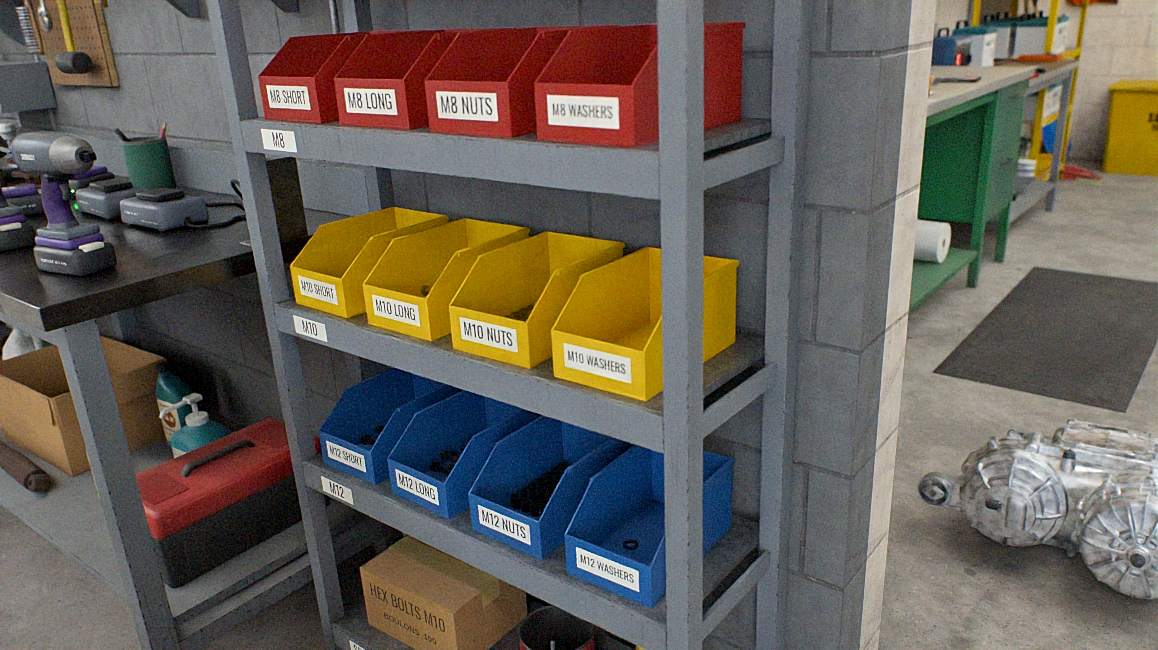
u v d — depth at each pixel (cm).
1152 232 467.3
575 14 136.8
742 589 130.9
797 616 146.1
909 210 130.2
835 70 114.3
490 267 134.5
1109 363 309.9
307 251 154.9
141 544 155.5
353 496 159.1
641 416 109.3
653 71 100.0
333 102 136.1
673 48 90.7
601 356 113.3
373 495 154.7
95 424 145.3
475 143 112.6
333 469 163.8
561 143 105.6
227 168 206.9
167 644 163.2
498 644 172.6
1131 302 366.2
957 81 349.9
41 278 148.5
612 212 144.2
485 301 134.9
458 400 163.1
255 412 243.5
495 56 127.3
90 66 230.6
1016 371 307.1
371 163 126.9
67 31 228.3
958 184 389.6
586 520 132.3
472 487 140.8
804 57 111.4
